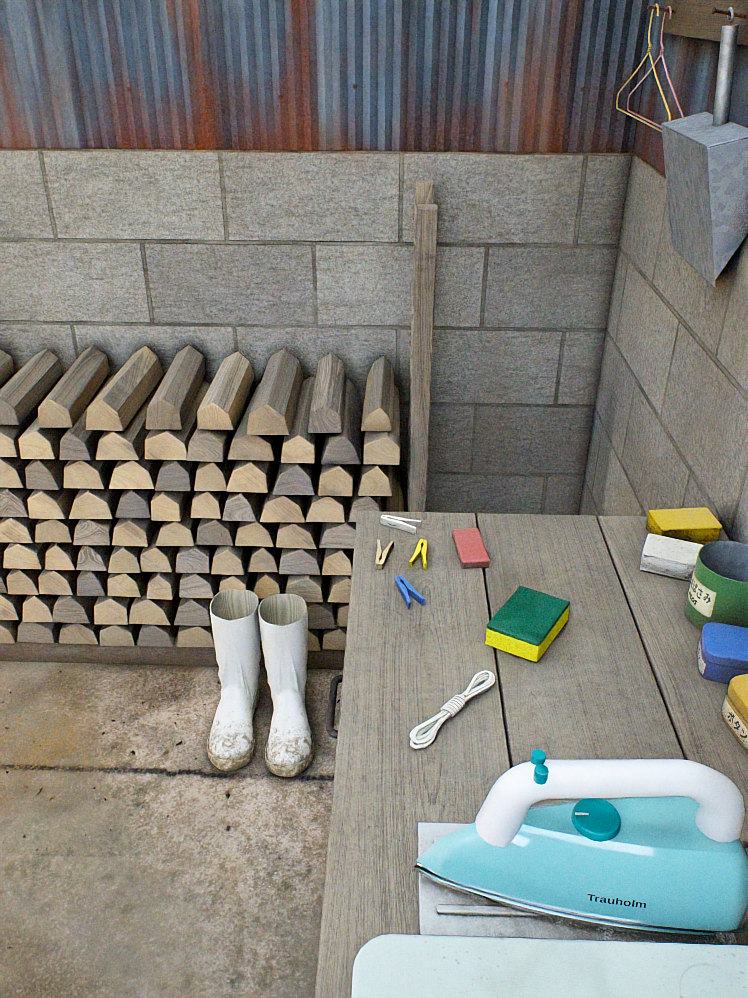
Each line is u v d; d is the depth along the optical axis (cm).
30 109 184.5
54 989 148.8
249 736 193.4
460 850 74.5
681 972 67.5
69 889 165.4
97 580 205.7
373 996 65.8
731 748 91.7
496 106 182.0
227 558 200.6
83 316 207.8
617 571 120.1
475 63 177.5
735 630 102.4
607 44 175.0
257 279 201.8
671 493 154.9
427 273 166.4
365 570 119.8
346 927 74.0
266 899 163.7
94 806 182.3
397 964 68.0
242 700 196.1
